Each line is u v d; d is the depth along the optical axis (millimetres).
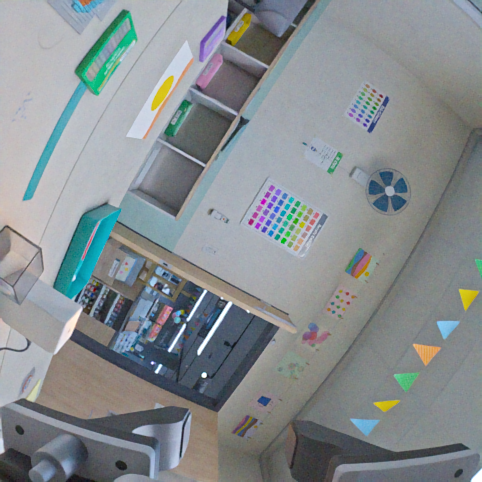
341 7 2363
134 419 107
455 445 71
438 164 2896
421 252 3032
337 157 2815
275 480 2924
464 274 2342
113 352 3097
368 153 2829
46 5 251
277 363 3108
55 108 415
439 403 1885
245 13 2271
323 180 2841
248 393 3147
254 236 2879
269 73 2418
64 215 701
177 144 2688
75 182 664
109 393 2544
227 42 2384
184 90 1125
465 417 1610
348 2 2239
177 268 2493
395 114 2784
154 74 733
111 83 546
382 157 2844
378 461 67
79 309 608
